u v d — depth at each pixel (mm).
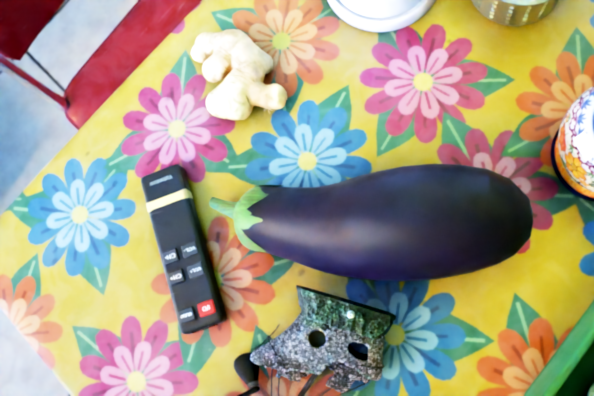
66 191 666
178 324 613
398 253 499
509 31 621
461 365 560
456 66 622
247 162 638
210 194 637
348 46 647
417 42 635
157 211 619
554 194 579
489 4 598
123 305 627
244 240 567
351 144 623
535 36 615
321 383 577
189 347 606
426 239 490
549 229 572
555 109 596
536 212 578
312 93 642
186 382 599
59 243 654
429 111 617
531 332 555
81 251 647
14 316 644
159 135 661
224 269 617
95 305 632
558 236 570
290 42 659
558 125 592
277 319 597
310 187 562
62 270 646
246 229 560
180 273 598
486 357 557
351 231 508
